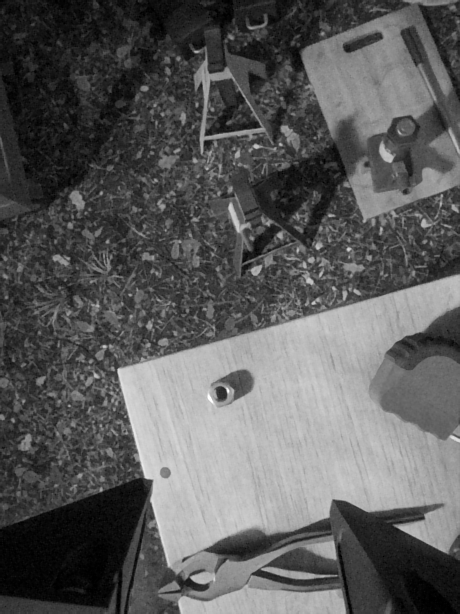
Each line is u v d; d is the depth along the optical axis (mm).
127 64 1283
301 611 374
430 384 331
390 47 1173
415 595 100
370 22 1182
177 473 392
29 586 84
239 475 385
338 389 377
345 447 374
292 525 377
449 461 363
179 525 390
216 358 391
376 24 1180
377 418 372
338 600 370
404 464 368
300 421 380
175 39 1172
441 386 331
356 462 373
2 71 1224
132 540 106
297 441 380
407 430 368
